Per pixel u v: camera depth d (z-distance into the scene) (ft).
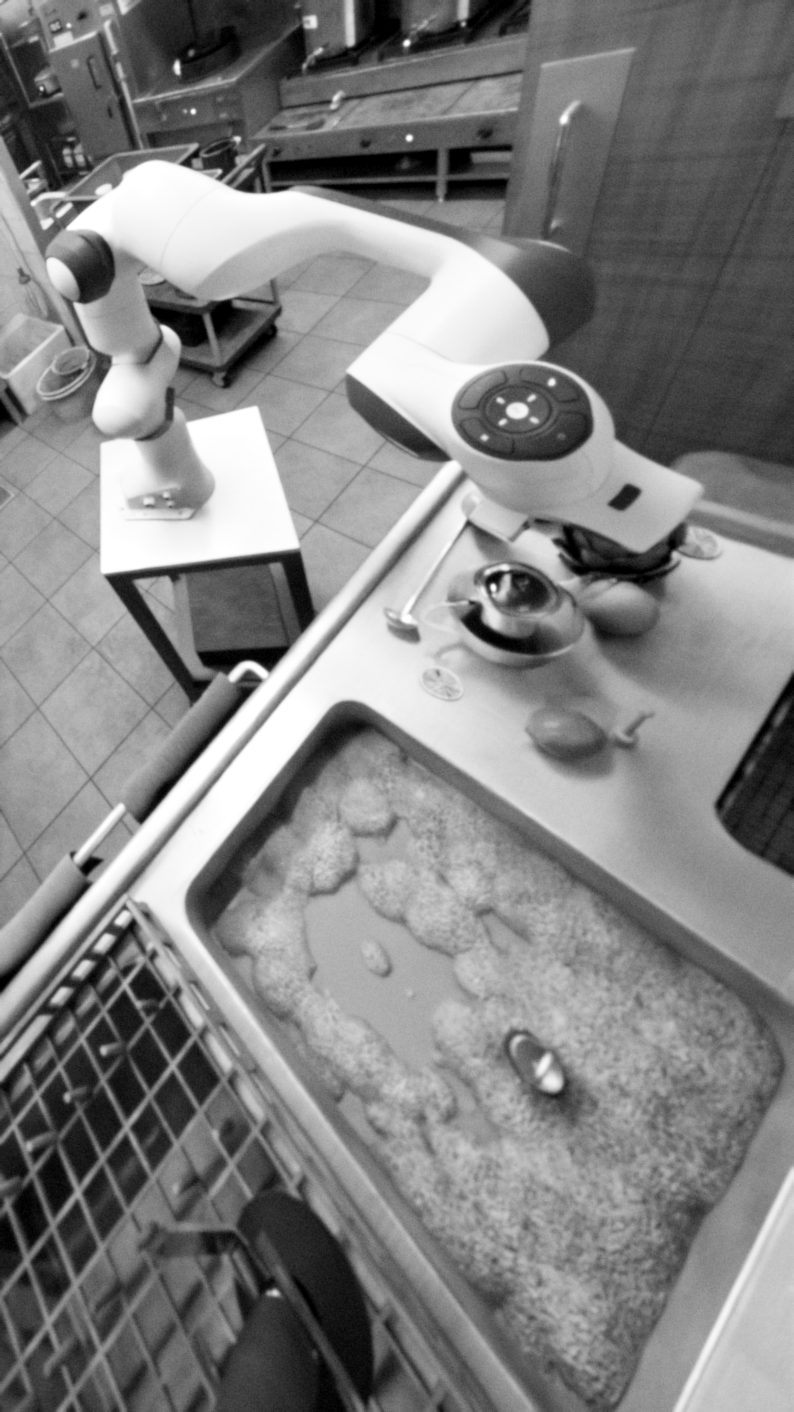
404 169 9.087
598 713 2.175
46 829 5.354
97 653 6.355
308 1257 1.088
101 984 2.329
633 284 3.353
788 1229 1.395
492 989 1.998
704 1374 1.333
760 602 2.171
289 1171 1.800
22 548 8.042
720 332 3.212
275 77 10.349
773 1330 1.329
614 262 3.345
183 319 9.041
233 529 3.401
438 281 1.450
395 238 1.482
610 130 2.949
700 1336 1.382
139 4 11.340
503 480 1.233
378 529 5.795
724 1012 1.760
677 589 2.312
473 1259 1.677
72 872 2.729
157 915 2.395
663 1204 1.612
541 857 2.149
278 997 2.227
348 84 9.508
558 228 3.426
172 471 3.452
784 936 1.668
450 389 1.255
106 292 2.245
